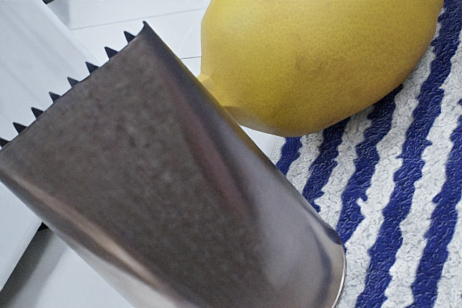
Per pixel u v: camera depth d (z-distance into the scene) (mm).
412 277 219
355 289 227
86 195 204
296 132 248
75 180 203
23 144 199
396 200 237
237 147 210
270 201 215
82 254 213
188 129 203
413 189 236
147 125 201
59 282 302
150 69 198
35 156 200
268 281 215
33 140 199
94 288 291
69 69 308
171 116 202
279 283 216
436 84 254
